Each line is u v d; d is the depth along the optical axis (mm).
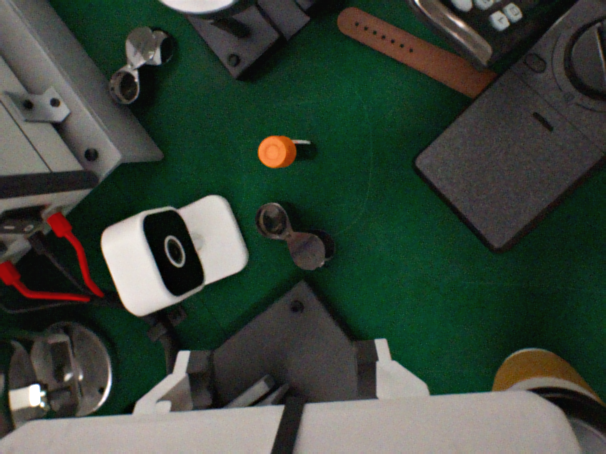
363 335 395
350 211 392
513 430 201
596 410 267
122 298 331
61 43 412
